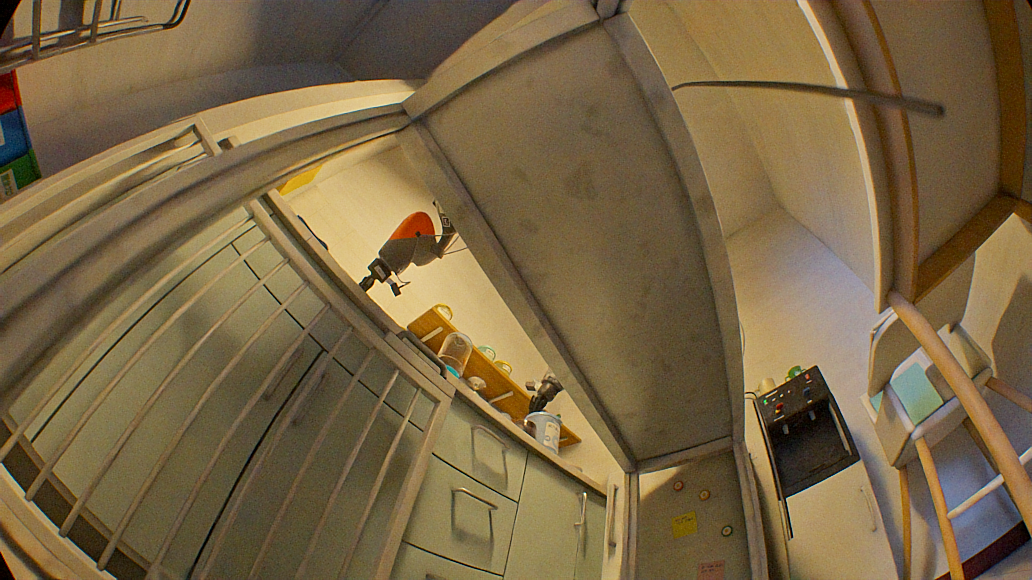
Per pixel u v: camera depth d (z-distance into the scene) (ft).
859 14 0.393
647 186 1.517
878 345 1.422
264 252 1.787
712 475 2.507
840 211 3.608
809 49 2.035
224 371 1.107
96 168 0.541
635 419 2.529
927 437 1.019
